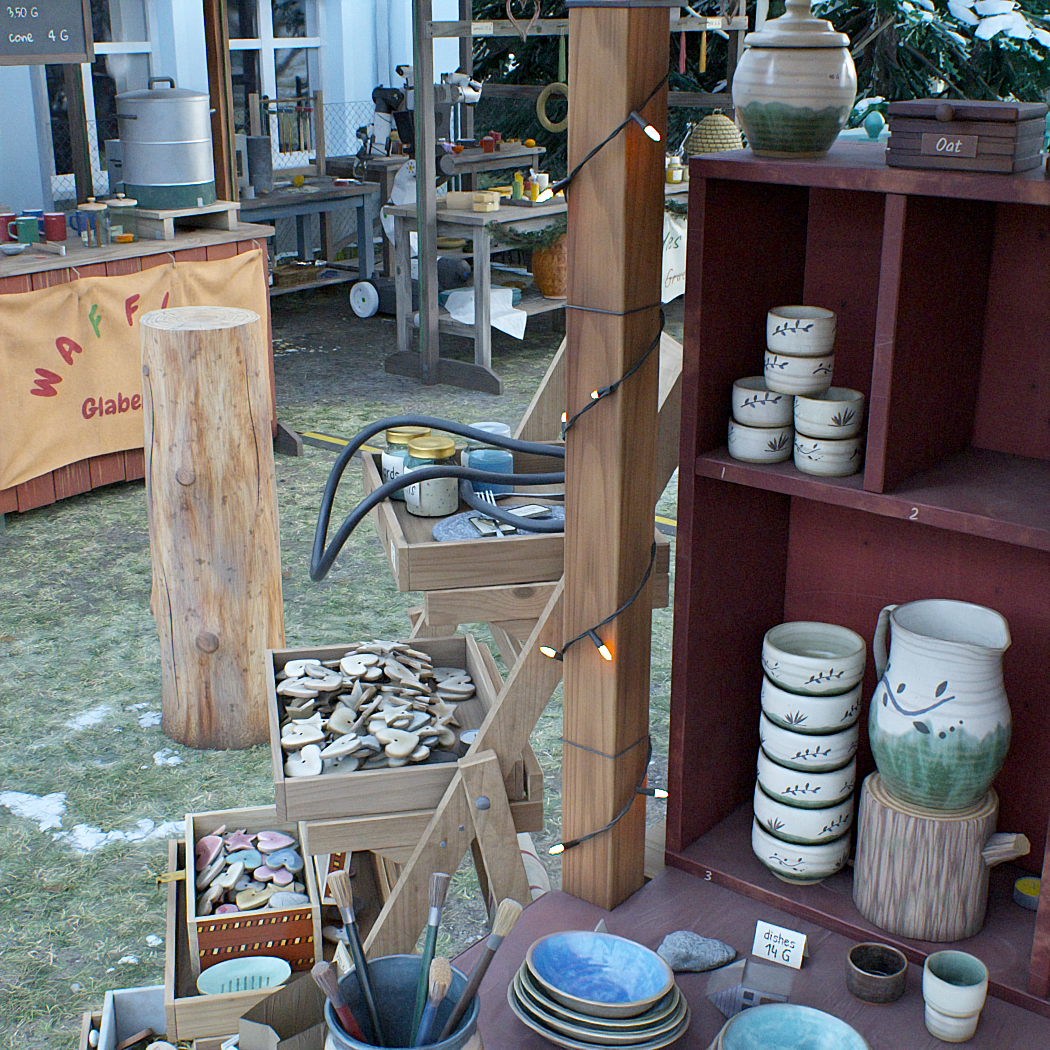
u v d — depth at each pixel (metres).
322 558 1.727
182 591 3.533
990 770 1.427
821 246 1.574
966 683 1.399
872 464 1.365
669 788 1.617
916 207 1.299
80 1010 2.704
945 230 1.357
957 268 1.396
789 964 1.473
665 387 1.551
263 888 1.868
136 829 3.295
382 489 1.693
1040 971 1.390
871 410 1.351
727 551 1.577
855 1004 1.416
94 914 2.988
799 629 1.564
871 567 1.637
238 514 3.481
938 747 1.408
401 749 1.667
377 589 4.639
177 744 3.672
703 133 8.411
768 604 1.677
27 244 5.140
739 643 1.642
